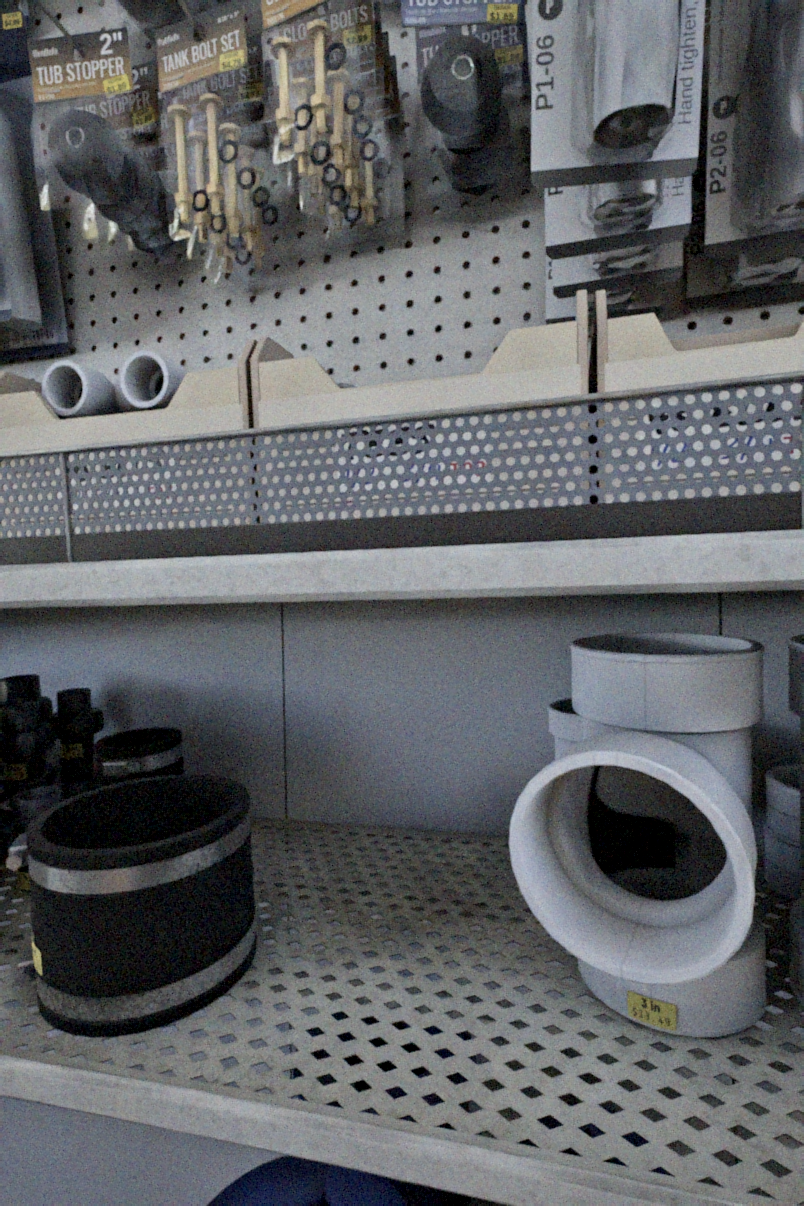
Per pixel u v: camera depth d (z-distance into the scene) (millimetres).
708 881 404
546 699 589
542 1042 339
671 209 410
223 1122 299
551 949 417
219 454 305
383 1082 318
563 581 262
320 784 649
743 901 258
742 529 249
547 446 272
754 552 243
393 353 577
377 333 581
